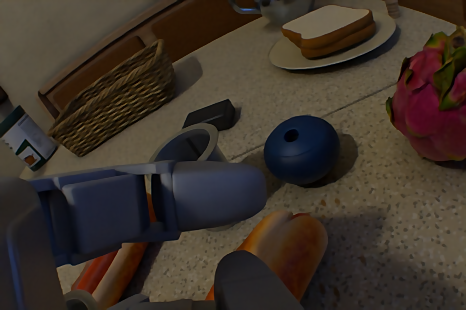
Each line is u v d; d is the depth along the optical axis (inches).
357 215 6.95
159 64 17.86
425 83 4.38
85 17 40.51
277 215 6.57
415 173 6.83
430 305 4.52
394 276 5.39
